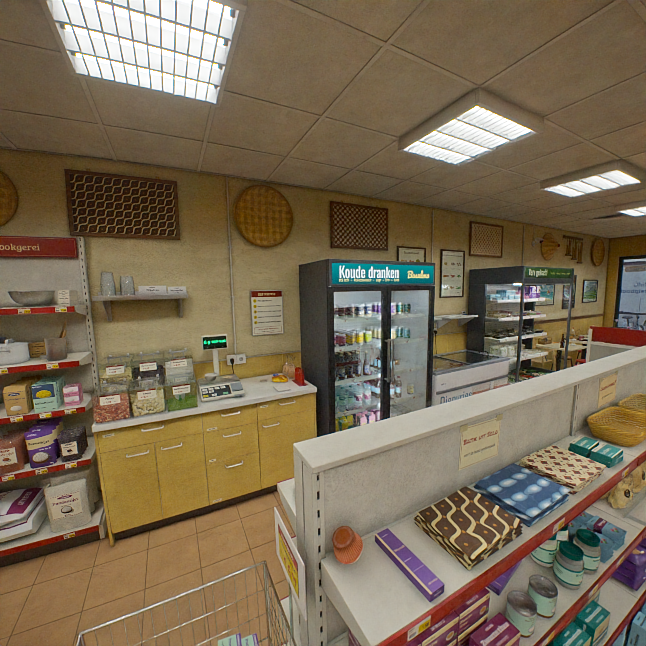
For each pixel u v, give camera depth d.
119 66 1.215
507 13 1.050
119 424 1.906
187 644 1.401
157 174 2.365
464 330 4.248
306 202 2.969
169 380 2.300
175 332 2.547
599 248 5.945
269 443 2.429
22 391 1.815
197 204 2.523
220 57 1.186
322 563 0.720
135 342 2.416
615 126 1.809
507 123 1.692
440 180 2.806
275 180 2.751
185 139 1.944
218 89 1.365
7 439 1.843
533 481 0.944
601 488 0.951
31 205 2.029
